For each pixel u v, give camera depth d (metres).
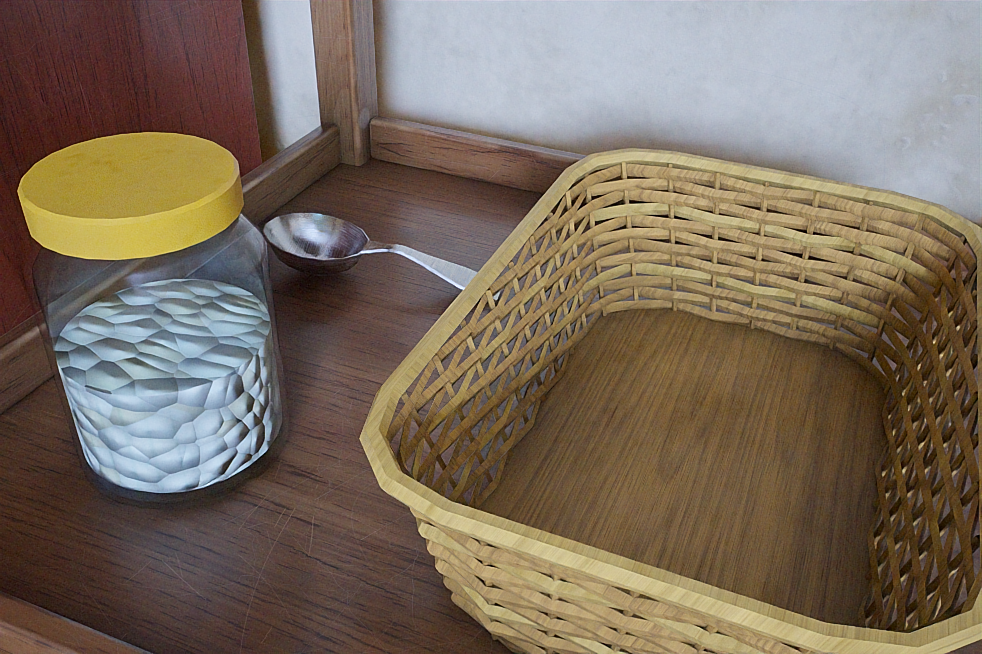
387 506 0.372
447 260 0.530
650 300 0.485
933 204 0.423
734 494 0.376
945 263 0.523
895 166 0.592
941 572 0.272
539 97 0.661
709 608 0.238
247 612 0.329
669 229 0.472
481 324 0.359
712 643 0.258
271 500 0.373
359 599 0.334
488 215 0.575
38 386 0.426
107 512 0.366
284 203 0.577
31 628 0.288
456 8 0.650
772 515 0.367
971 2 0.530
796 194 0.445
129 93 0.566
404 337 0.467
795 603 0.332
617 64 0.626
